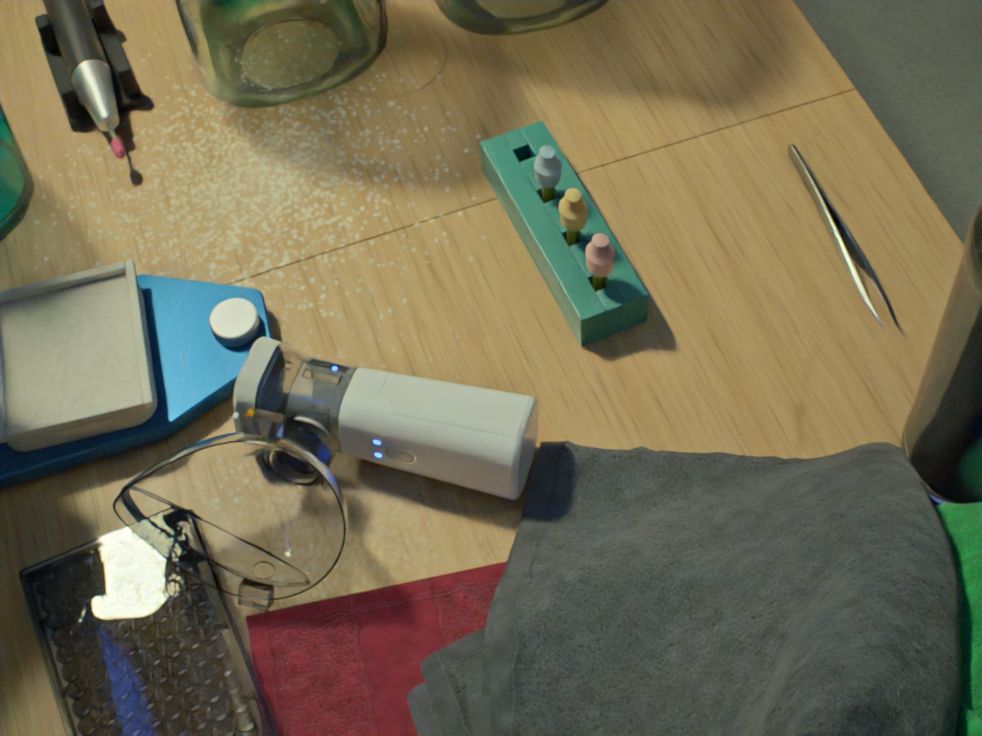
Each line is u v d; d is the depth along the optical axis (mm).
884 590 539
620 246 757
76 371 699
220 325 715
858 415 695
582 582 618
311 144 806
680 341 723
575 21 848
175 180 797
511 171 759
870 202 765
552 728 584
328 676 632
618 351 722
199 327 725
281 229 774
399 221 773
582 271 722
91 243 776
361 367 681
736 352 718
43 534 681
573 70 827
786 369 711
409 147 801
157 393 705
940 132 1848
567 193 708
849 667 502
